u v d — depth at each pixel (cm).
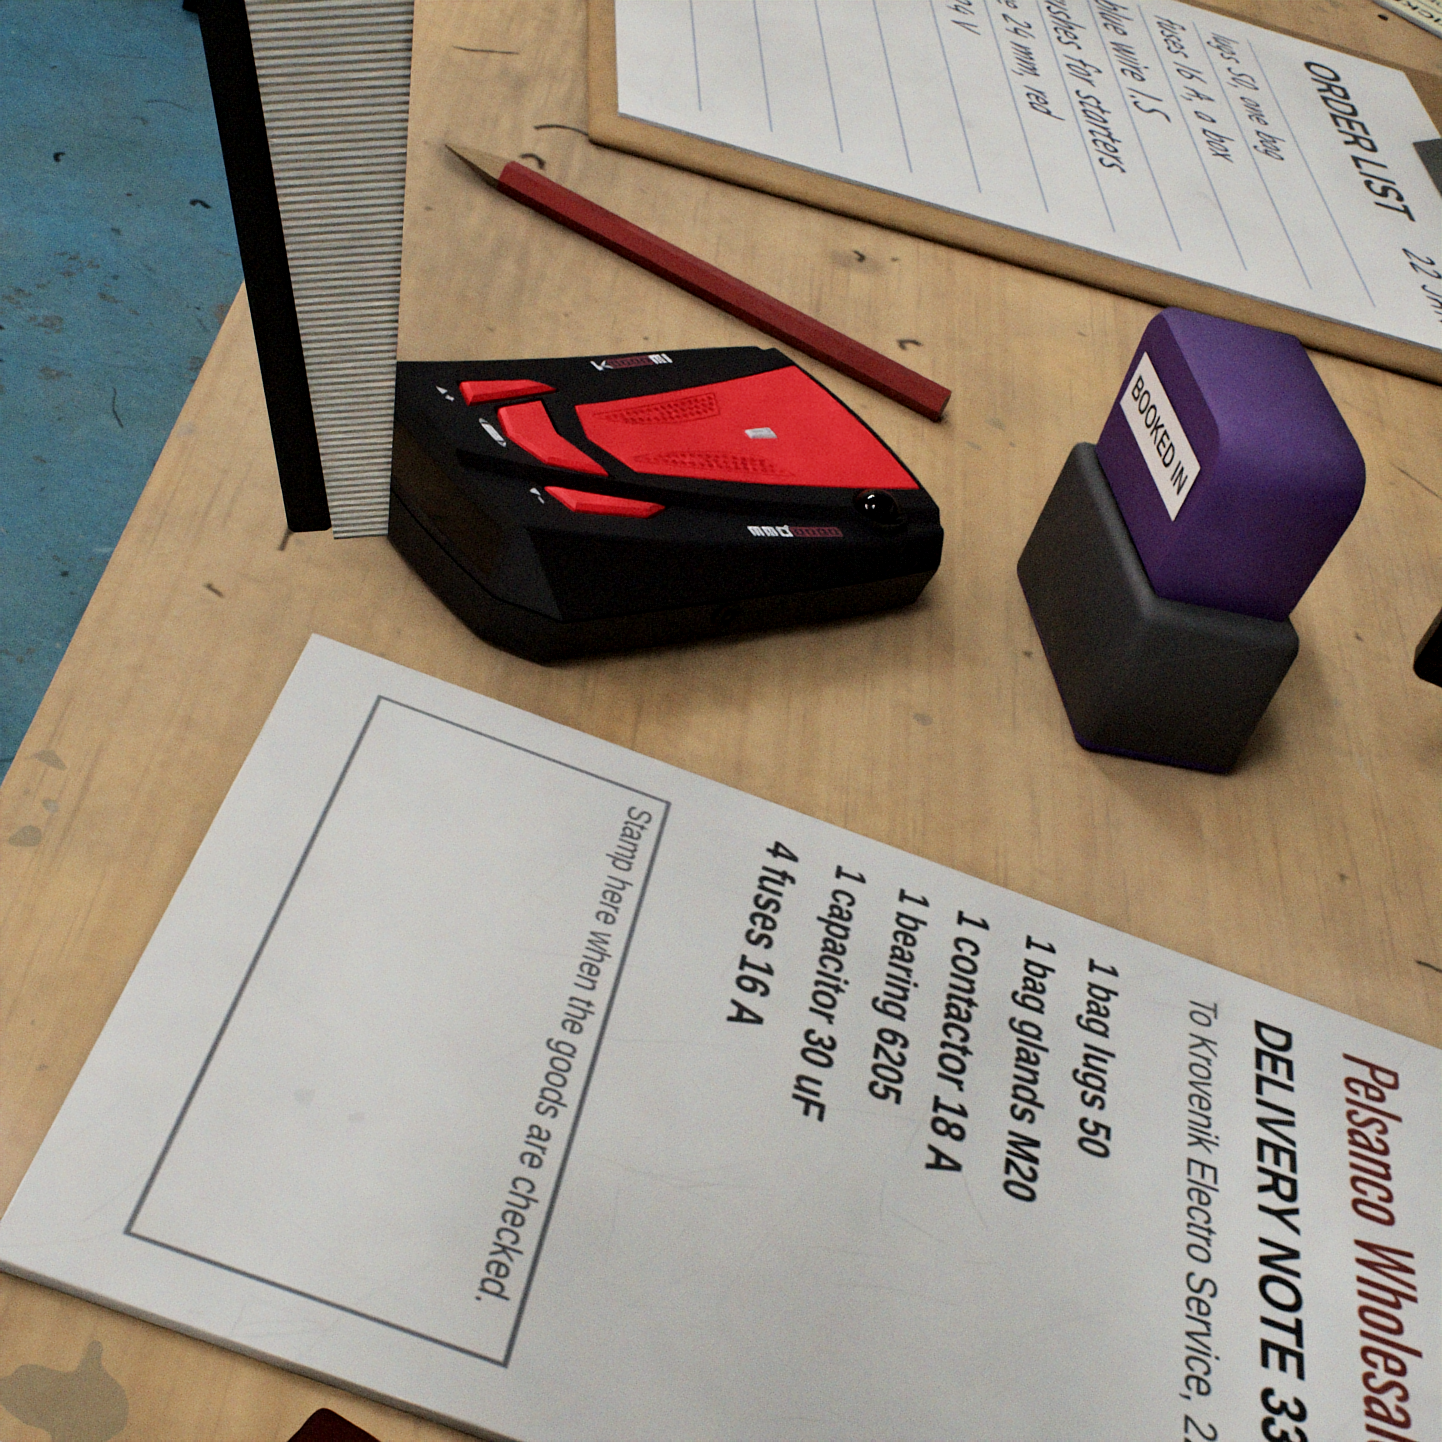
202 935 39.1
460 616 47.3
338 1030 38.5
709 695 48.3
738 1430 35.2
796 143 67.2
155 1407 32.8
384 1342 34.4
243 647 45.0
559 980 40.8
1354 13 92.1
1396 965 48.8
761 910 43.7
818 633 51.1
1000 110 73.3
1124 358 65.0
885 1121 40.8
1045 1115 42.1
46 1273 33.6
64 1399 32.5
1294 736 53.9
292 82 10.1
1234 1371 39.1
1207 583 49.3
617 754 45.7
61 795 40.7
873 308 62.6
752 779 46.8
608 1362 35.4
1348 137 80.7
